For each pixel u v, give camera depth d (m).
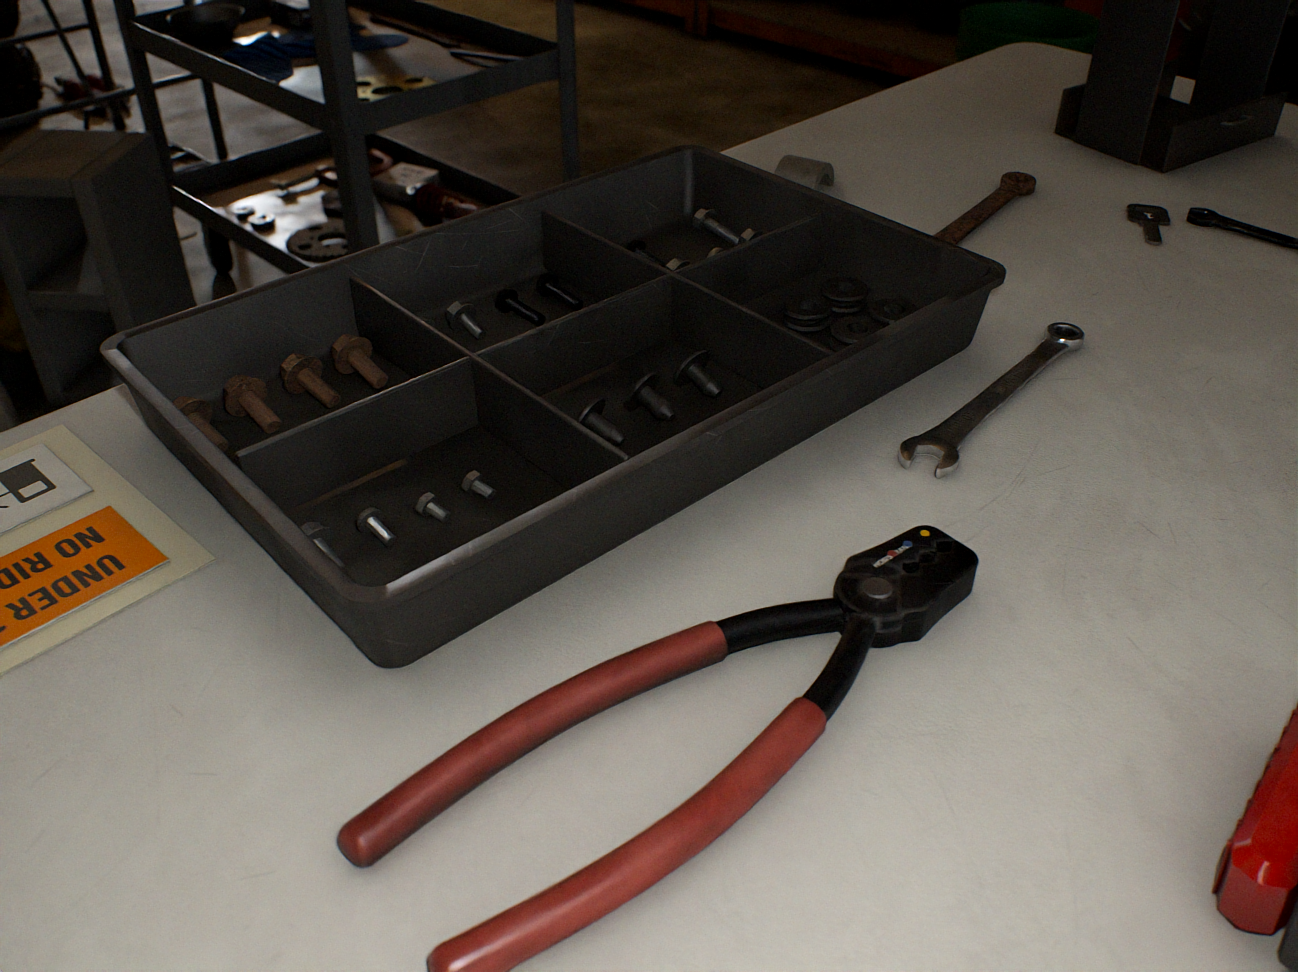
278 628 0.374
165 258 1.796
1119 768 0.328
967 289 0.481
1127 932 0.286
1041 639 0.370
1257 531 0.415
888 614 0.360
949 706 0.347
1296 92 2.671
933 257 0.520
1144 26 0.666
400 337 0.484
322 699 0.349
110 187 1.628
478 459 0.446
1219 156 0.719
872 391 0.474
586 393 0.485
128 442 0.460
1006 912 0.291
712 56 3.363
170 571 0.395
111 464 0.447
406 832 0.303
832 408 0.458
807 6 3.372
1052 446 0.458
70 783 0.322
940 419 0.474
